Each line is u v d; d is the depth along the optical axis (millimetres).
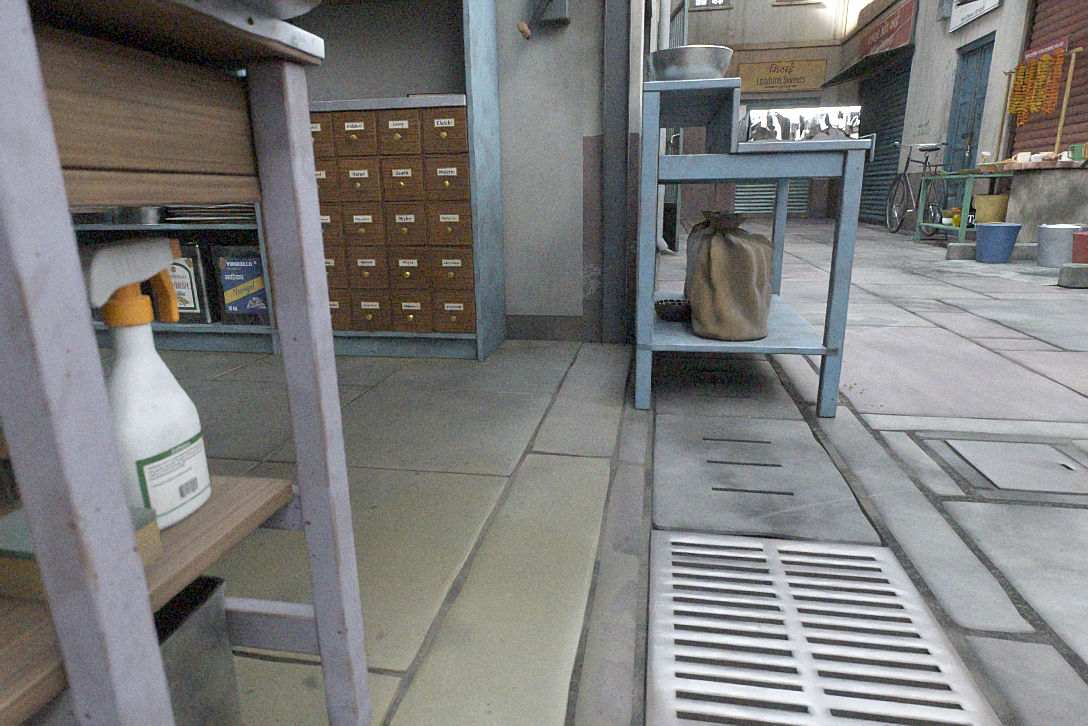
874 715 697
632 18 2139
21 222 295
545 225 2372
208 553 483
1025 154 5057
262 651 808
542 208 2357
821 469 1308
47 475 324
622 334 2421
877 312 2962
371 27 2296
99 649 351
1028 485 1221
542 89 2249
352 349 2291
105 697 360
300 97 518
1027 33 5997
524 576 957
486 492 1227
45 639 382
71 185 356
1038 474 1267
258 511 543
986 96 6652
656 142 1501
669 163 1519
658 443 1454
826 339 1557
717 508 1153
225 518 523
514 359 2214
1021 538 1040
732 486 1238
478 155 2041
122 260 467
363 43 2315
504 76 2260
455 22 2241
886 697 722
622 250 2339
